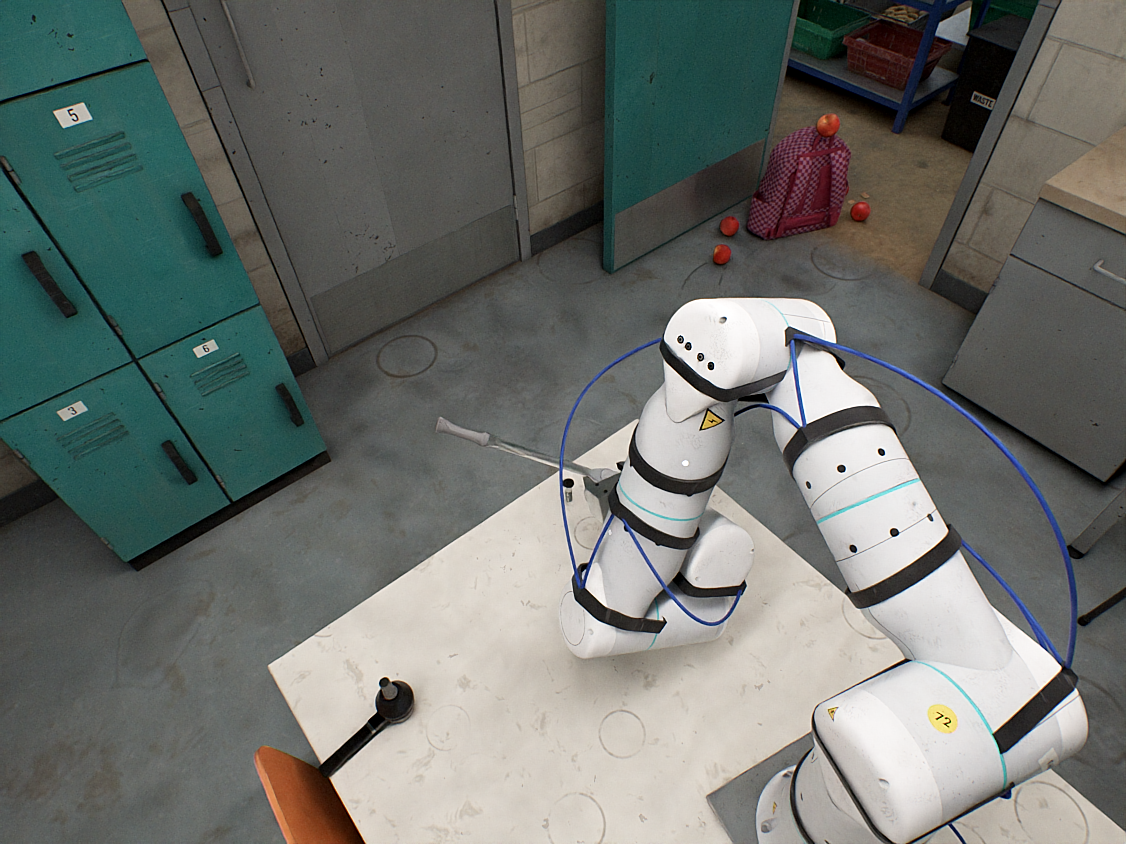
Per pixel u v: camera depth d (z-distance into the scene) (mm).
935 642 639
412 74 2143
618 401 2401
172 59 1731
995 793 598
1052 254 1865
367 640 1108
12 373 1476
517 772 981
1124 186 1761
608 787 966
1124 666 1792
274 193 2086
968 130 3287
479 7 2155
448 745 1006
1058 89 2074
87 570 2044
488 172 2535
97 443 1685
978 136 3262
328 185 2179
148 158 1404
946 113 3566
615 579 848
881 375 2444
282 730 1746
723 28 2424
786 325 720
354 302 2492
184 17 1692
